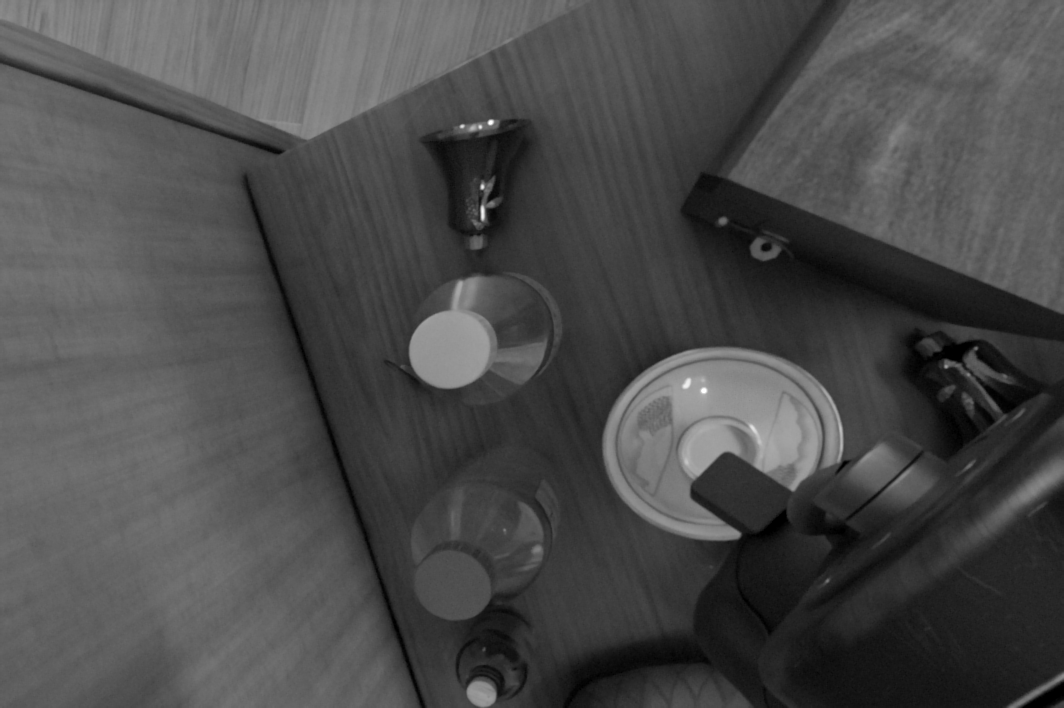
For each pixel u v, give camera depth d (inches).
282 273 24.39
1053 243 10.51
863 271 15.43
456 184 20.50
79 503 14.31
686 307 19.88
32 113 16.40
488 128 21.09
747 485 9.86
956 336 17.71
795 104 11.45
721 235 19.31
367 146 22.64
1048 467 4.39
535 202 20.98
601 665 22.20
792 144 11.54
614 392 20.91
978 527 4.49
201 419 18.69
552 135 20.55
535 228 21.09
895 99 10.96
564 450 21.69
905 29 10.80
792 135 11.52
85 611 13.68
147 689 14.47
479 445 22.66
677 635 21.22
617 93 19.77
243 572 18.37
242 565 18.42
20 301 14.49
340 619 21.97
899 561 4.78
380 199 22.72
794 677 5.41
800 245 15.82
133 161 19.36
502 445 22.38
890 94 10.98
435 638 24.19
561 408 21.54
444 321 15.02
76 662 13.17
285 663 18.83
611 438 18.97
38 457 13.76
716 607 10.53
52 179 16.35
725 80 18.77
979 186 10.73
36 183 15.86
